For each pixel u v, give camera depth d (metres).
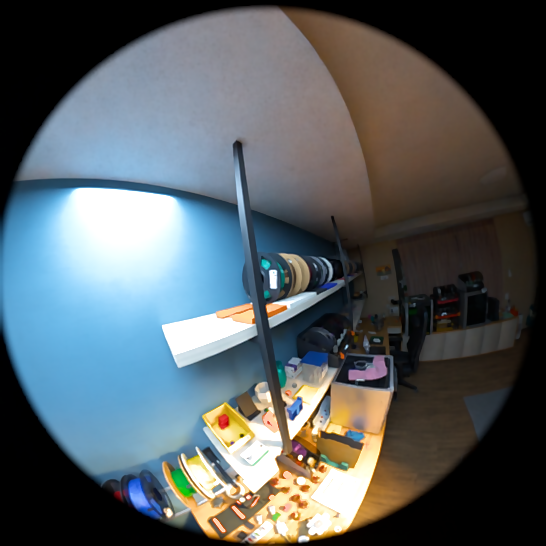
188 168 0.362
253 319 0.291
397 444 0.436
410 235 1.817
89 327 0.189
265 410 0.425
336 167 0.457
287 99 0.186
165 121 0.172
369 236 1.780
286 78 0.128
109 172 0.217
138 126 0.147
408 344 1.249
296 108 0.212
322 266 0.719
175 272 0.421
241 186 0.289
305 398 0.468
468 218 0.810
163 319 0.365
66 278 0.153
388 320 2.076
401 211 1.288
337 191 0.644
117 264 0.281
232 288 0.585
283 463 0.393
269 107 0.208
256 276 0.281
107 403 0.150
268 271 0.444
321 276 0.668
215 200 0.579
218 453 0.315
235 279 0.604
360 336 1.885
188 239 0.470
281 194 0.643
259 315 0.272
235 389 0.489
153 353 0.316
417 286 1.826
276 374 0.273
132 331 0.286
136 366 0.264
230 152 0.345
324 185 0.589
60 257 0.138
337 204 0.795
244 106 0.197
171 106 0.141
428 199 0.893
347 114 0.212
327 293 0.631
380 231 1.937
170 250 0.416
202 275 0.494
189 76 0.087
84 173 0.153
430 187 0.681
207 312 0.484
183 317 0.416
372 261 2.457
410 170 0.562
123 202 0.292
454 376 0.665
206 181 0.454
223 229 0.594
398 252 2.074
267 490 0.211
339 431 0.548
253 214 0.757
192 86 0.112
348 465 0.268
